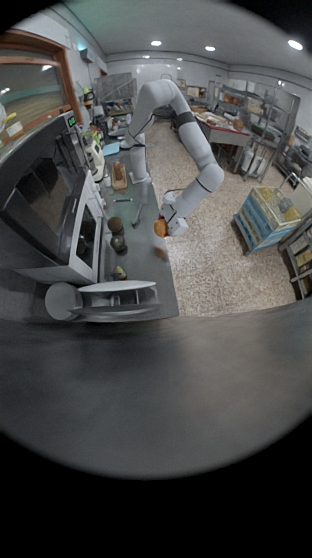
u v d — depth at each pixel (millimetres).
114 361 133
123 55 2253
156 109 3743
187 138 328
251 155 1816
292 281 1059
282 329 83
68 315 419
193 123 303
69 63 621
